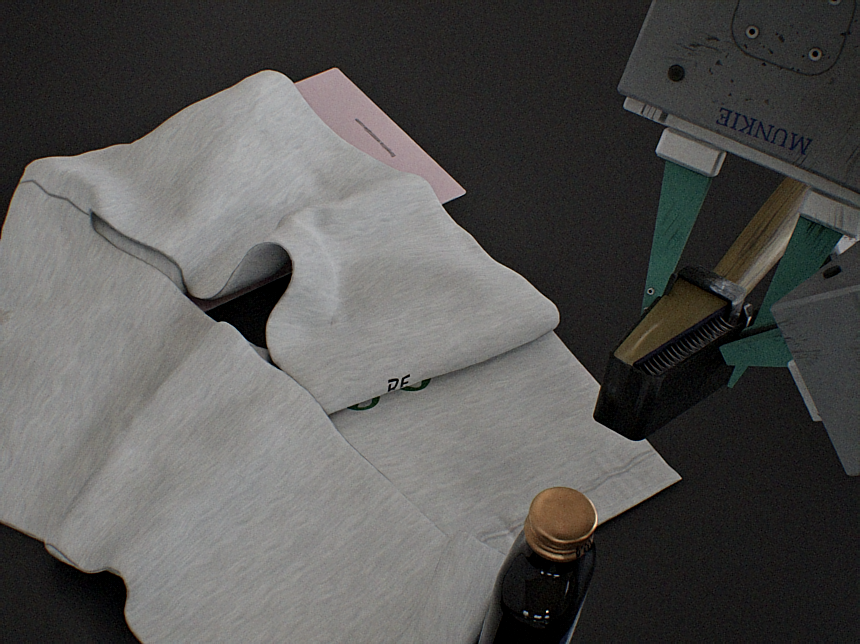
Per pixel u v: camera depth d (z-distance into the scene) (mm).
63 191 989
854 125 599
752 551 922
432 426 951
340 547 888
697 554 916
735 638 881
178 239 982
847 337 499
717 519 934
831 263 533
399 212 1059
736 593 901
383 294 1011
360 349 956
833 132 601
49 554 868
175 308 969
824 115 601
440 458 936
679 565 910
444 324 981
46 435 902
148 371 947
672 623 883
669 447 966
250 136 1047
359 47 1183
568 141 1139
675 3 611
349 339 966
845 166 601
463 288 1008
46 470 897
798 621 893
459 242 1053
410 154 1110
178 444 911
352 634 848
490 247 1061
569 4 1247
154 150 1037
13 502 882
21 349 929
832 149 602
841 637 888
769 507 944
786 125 605
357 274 1023
